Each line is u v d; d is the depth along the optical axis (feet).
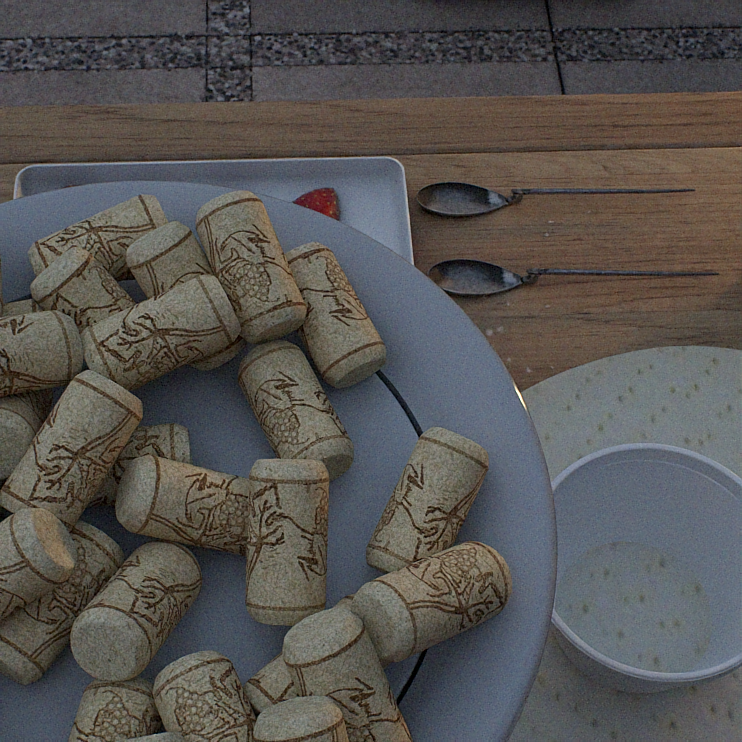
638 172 2.822
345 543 1.271
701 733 2.006
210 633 1.218
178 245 1.283
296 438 1.253
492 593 1.151
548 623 1.194
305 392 1.277
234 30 7.111
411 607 1.092
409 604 1.092
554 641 2.084
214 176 2.728
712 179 2.820
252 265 1.276
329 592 1.244
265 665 1.154
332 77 6.951
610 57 7.124
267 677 1.130
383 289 1.385
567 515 2.063
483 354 1.338
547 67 7.056
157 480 1.165
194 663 1.096
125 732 1.093
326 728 1.008
